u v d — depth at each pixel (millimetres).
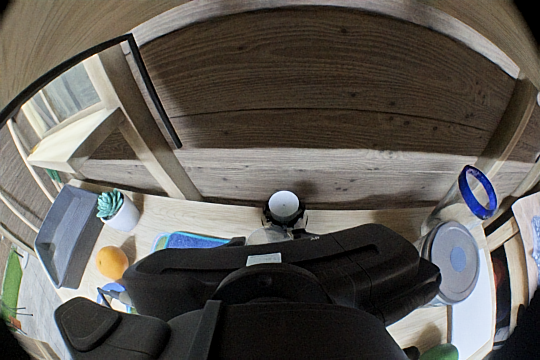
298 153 269
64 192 368
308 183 322
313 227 283
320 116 214
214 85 202
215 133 263
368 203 347
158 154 270
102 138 164
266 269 71
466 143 174
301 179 316
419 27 99
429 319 117
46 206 655
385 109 185
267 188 354
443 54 105
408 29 106
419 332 109
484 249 136
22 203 423
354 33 130
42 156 166
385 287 59
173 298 63
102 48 85
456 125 162
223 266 99
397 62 138
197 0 123
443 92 139
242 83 197
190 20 140
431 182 264
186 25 145
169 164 300
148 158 265
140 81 202
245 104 219
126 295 72
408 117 183
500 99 87
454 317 85
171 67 186
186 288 63
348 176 291
